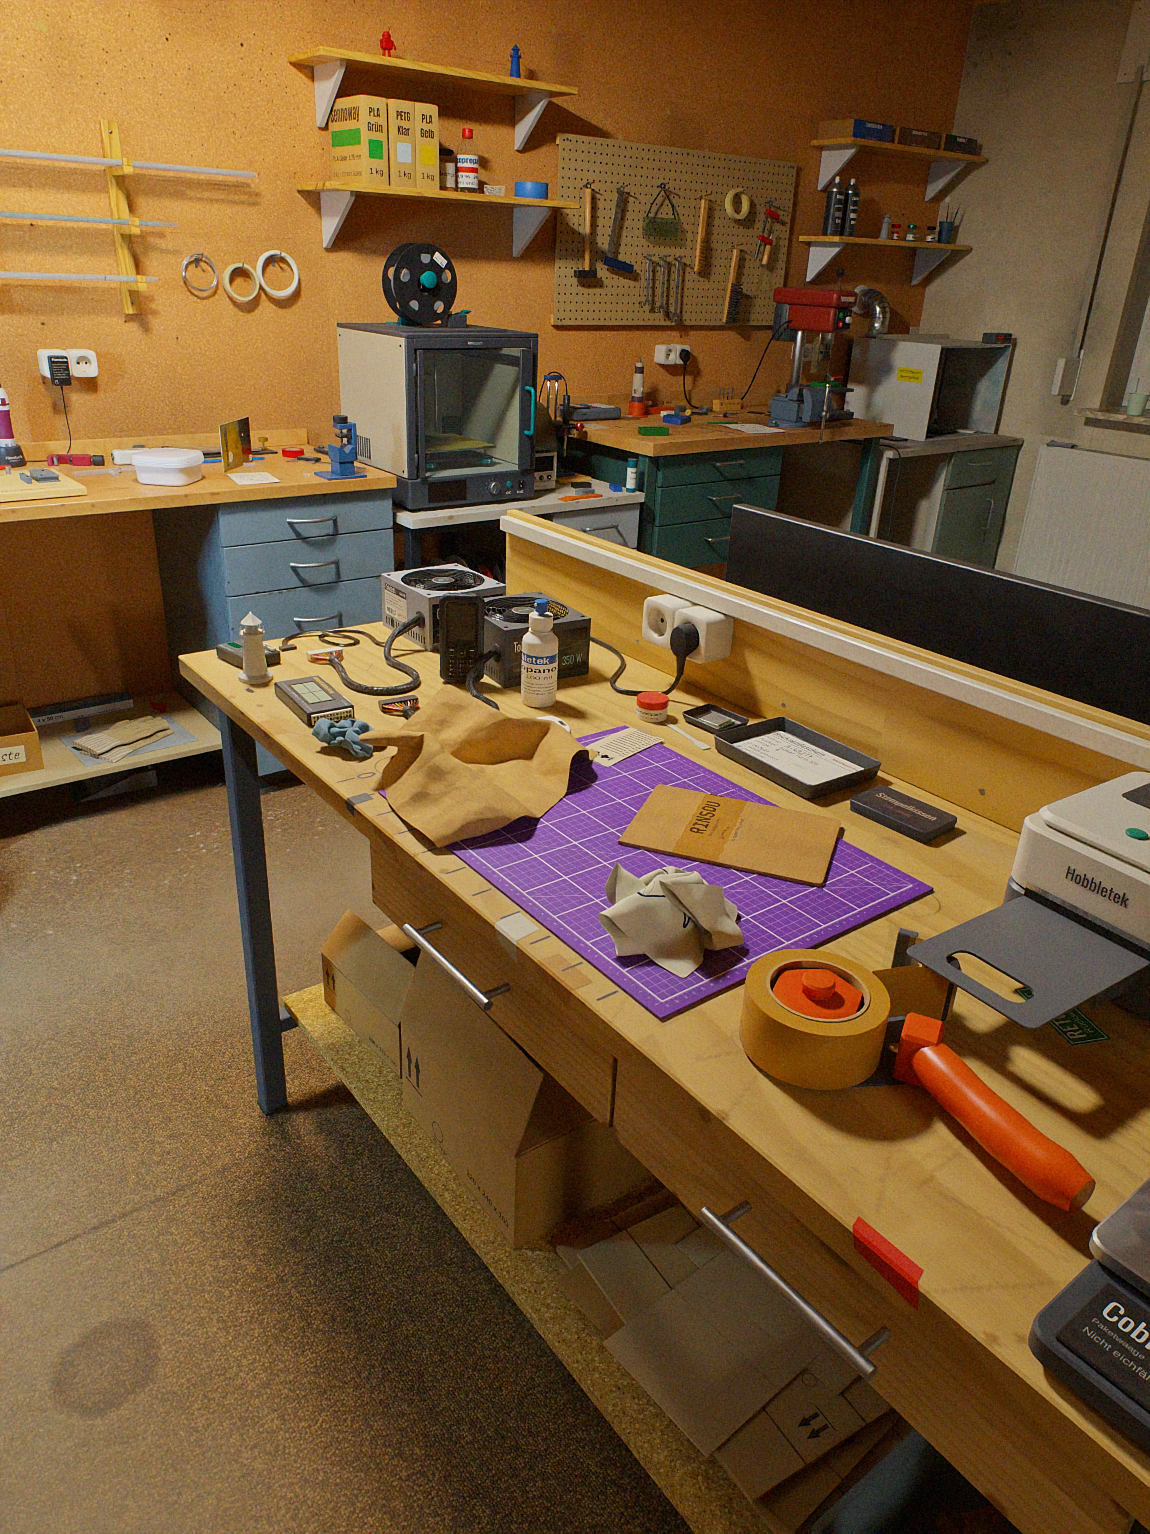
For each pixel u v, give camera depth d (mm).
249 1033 2113
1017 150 4299
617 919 932
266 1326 1544
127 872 2631
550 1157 1403
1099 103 4025
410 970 1703
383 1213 1732
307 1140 1866
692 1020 868
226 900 2537
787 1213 775
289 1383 1469
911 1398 714
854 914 1016
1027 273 4374
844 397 4678
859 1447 1188
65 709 3041
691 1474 1176
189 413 3060
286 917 2483
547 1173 1412
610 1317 1320
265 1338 1527
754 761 1292
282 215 3021
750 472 3653
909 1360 707
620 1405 1243
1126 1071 835
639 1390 1260
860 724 1328
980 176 4441
